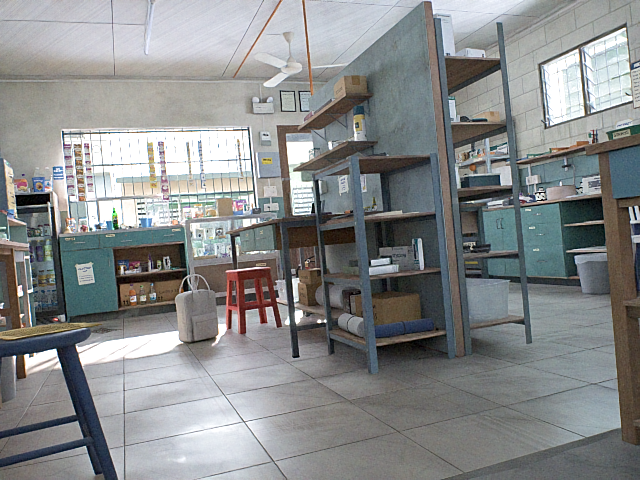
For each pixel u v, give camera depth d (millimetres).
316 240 3091
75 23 4703
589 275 4170
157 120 6317
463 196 3120
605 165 1424
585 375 2083
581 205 4864
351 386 2256
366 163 2590
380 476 1384
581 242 4853
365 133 3121
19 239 4502
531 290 4778
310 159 4034
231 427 1876
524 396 1907
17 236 4498
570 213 4816
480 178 2730
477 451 1480
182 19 4847
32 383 2869
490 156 5962
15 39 4898
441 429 1670
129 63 5818
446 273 2571
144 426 1973
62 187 5948
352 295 3091
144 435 1873
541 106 5695
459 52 2767
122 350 3659
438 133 2571
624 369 1424
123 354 3512
